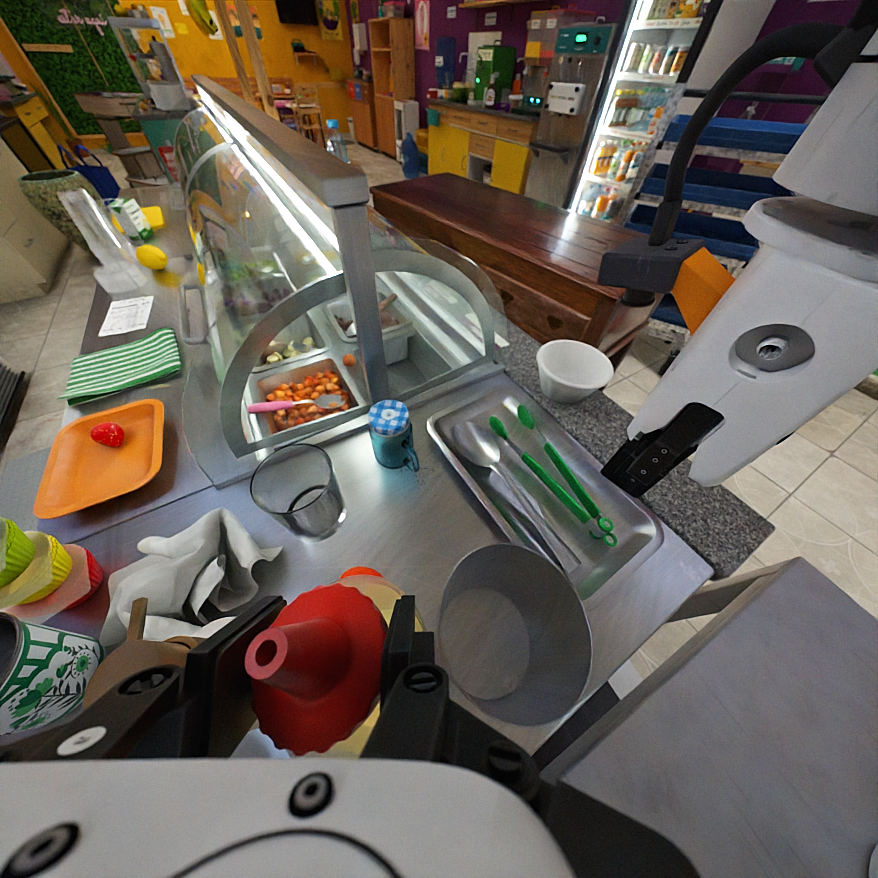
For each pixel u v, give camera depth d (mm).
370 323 337
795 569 406
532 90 2966
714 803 276
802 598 384
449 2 3827
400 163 5442
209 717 73
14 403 1669
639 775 286
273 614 102
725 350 117
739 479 1455
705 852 259
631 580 331
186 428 451
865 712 317
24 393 1720
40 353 1945
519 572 260
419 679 69
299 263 888
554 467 418
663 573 336
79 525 357
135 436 437
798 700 322
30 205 2549
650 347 2112
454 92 3567
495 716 175
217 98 626
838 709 318
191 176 732
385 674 75
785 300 101
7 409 1582
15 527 251
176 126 2256
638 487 223
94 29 4693
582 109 2485
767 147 1205
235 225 971
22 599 256
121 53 4942
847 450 1578
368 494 389
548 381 464
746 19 1831
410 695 63
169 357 532
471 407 470
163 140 2269
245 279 745
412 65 4765
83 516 364
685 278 141
